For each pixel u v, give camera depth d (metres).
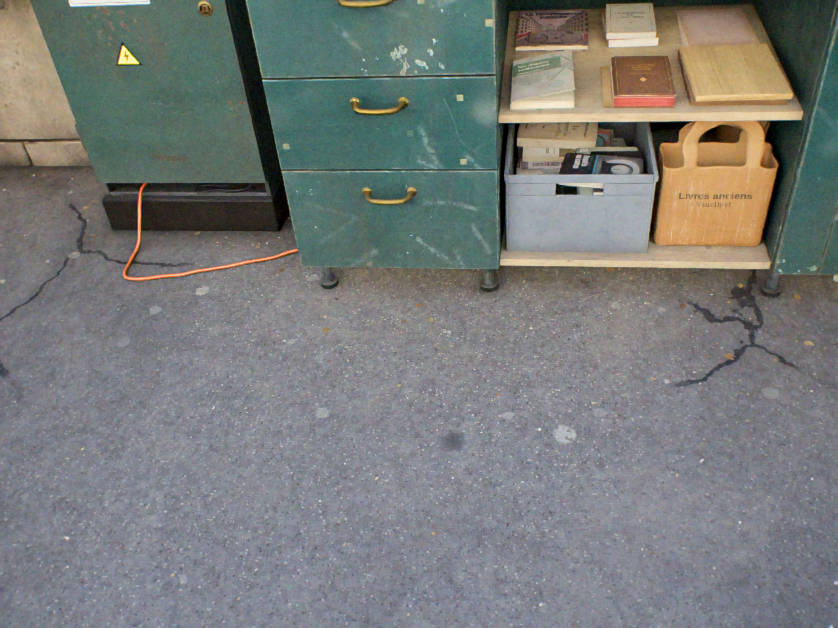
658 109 1.644
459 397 1.725
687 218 1.813
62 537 1.533
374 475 1.587
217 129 2.055
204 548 1.491
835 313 1.831
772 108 1.613
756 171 1.723
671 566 1.395
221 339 1.920
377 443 1.647
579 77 1.776
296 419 1.712
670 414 1.647
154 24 1.895
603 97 1.692
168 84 1.990
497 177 1.724
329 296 2.010
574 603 1.358
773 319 1.832
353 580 1.420
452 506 1.520
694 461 1.556
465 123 1.643
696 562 1.397
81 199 2.440
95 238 2.278
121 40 1.930
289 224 2.258
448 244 1.841
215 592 1.422
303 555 1.465
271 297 2.024
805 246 1.734
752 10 1.975
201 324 1.966
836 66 1.482
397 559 1.445
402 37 1.544
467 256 1.857
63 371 1.877
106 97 2.034
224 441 1.682
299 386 1.785
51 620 1.405
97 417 1.760
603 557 1.418
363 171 1.745
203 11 1.859
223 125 2.045
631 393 1.697
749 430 1.602
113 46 1.943
